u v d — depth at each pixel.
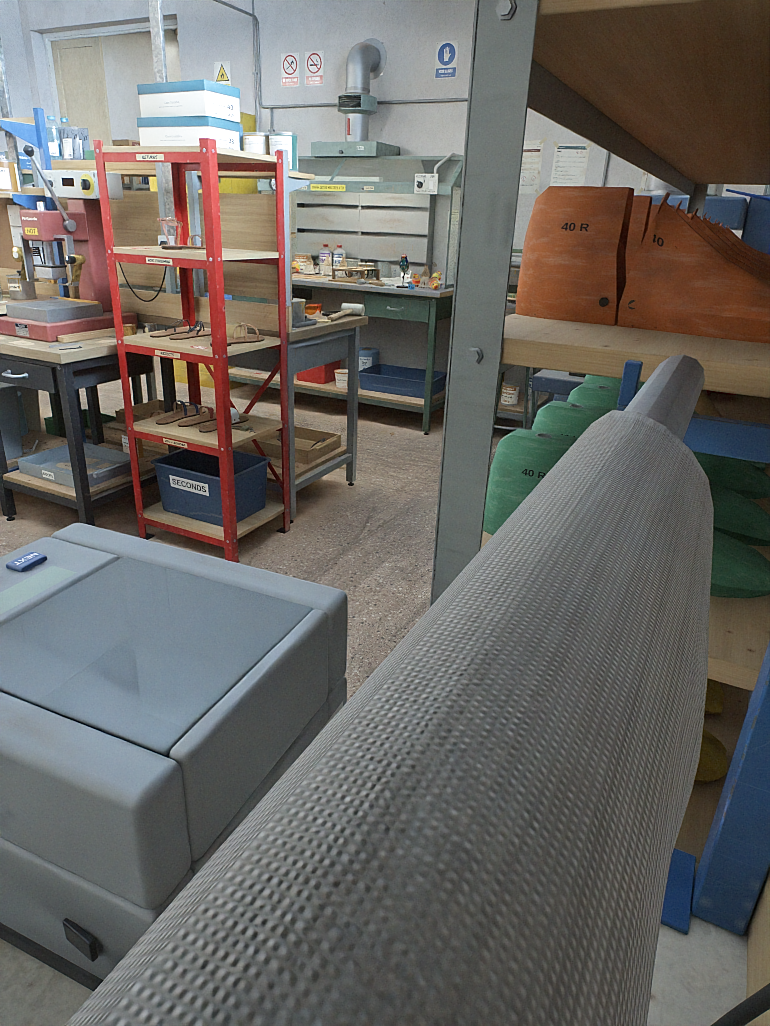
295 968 0.051
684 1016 0.366
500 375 4.072
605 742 0.085
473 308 0.460
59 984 0.369
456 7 4.110
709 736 0.657
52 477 2.824
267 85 4.830
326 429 4.449
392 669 0.088
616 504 0.143
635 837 0.080
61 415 3.582
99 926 0.329
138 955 0.056
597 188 0.515
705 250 0.493
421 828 0.064
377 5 4.312
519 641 0.093
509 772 0.073
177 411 2.858
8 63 5.617
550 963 0.060
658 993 0.377
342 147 4.371
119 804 0.284
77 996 0.364
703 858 0.423
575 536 0.125
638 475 0.162
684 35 0.416
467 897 0.060
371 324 5.088
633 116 0.723
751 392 0.403
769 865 0.384
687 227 0.497
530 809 0.071
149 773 0.295
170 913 0.060
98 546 0.492
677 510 0.159
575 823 0.073
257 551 2.806
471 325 0.465
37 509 3.109
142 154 2.220
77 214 2.701
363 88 4.318
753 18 0.378
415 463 3.895
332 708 0.458
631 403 0.268
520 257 4.203
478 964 0.057
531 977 0.058
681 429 0.247
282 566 2.695
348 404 3.364
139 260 2.377
